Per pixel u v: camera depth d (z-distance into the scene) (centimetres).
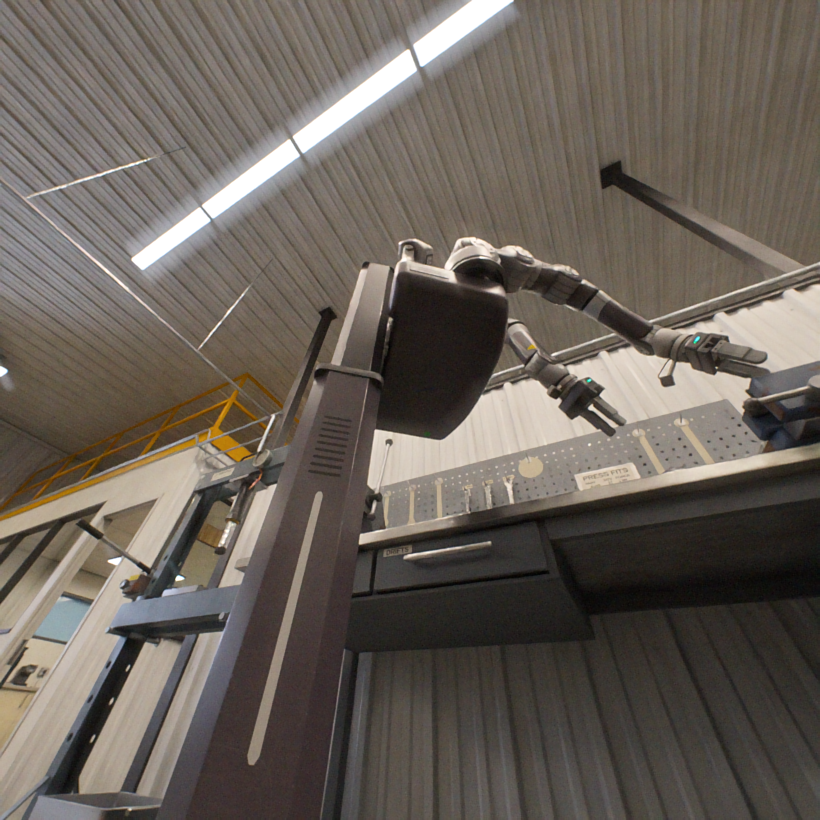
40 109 316.0
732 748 85.4
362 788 113.1
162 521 307.7
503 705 109.5
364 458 44.2
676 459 129.2
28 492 641.7
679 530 79.0
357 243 387.5
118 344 503.5
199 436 385.5
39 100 311.5
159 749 157.4
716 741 86.0
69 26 277.7
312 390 51.5
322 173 341.8
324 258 399.7
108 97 307.4
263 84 296.9
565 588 74.6
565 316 440.1
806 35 264.2
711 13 258.1
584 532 72.0
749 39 266.4
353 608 92.5
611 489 71.2
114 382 559.8
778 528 76.4
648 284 406.9
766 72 279.0
